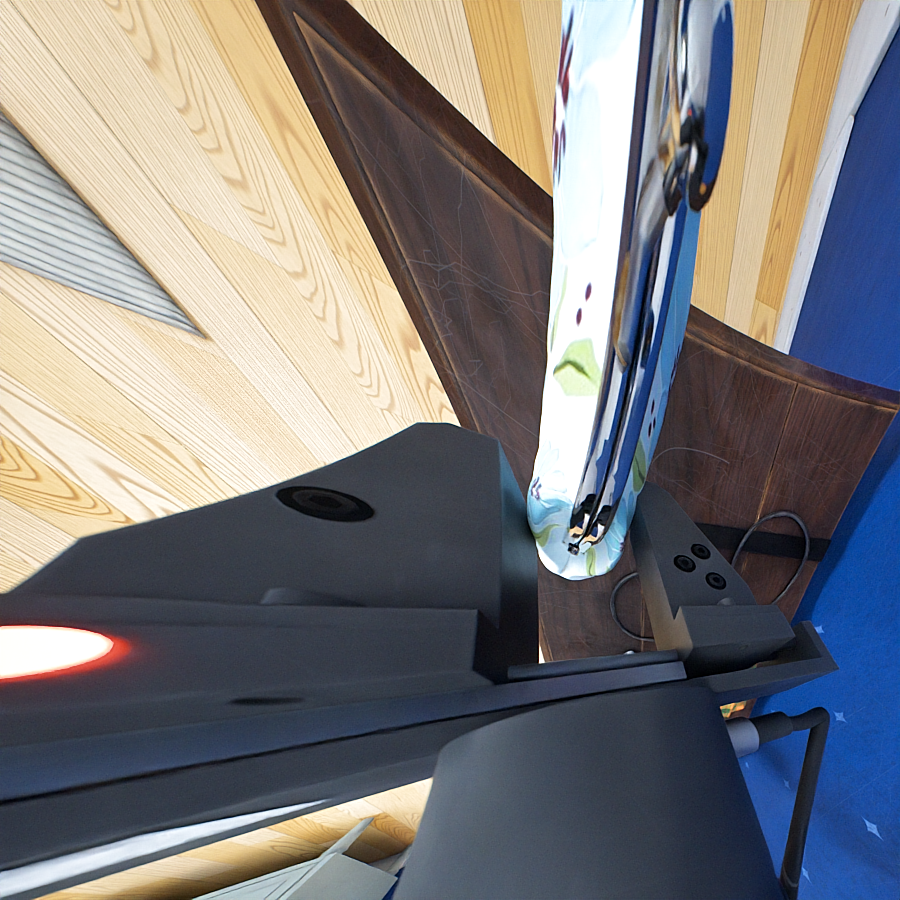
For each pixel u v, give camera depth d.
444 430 0.065
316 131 0.429
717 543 0.324
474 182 0.185
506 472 0.070
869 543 0.363
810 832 0.494
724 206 0.500
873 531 0.359
